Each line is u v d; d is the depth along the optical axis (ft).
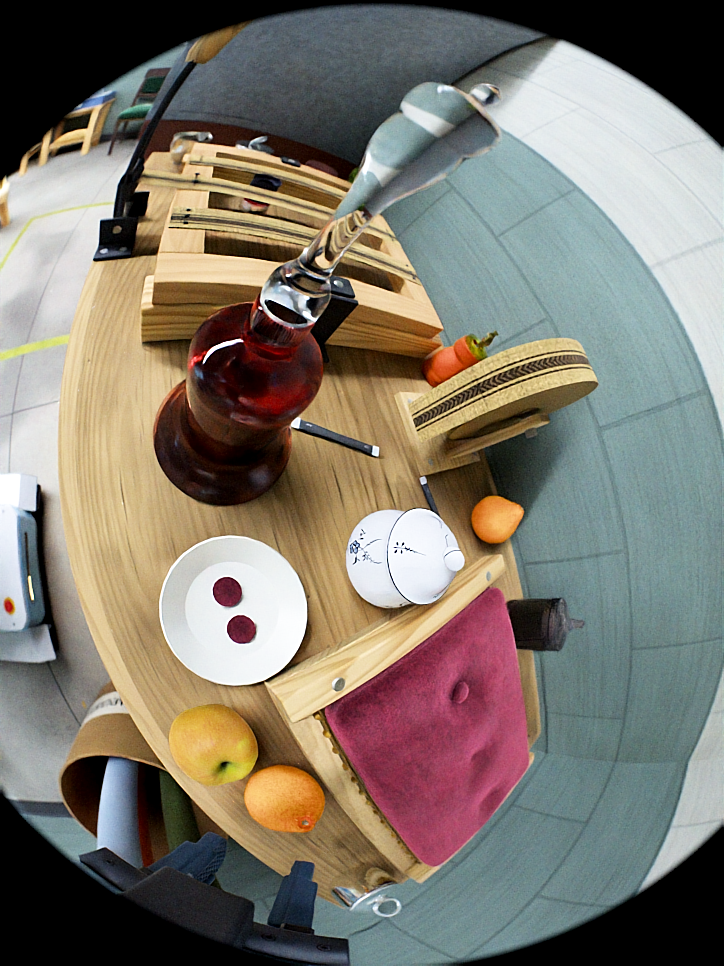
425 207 1.563
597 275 0.968
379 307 1.018
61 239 1.575
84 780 0.586
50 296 1.699
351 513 1.030
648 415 0.991
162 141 0.698
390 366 1.361
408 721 0.700
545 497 1.516
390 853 0.591
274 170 0.872
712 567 0.767
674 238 0.535
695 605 0.833
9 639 0.866
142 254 0.670
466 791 0.724
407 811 0.583
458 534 1.367
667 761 0.691
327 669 0.696
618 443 1.144
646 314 0.850
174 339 0.740
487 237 1.341
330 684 0.658
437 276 1.700
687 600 0.877
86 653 1.667
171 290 0.559
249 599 0.733
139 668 0.497
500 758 0.893
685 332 0.717
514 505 1.314
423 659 0.824
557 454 1.419
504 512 1.300
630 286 0.857
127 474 0.607
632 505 1.129
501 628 1.076
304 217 1.289
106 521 0.547
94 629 0.451
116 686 0.435
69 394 0.505
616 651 1.208
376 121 1.219
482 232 1.350
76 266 1.928
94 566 0.498
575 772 1.197
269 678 0.692
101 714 1.074
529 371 0.788
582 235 0.926
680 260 0.573
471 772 0.792
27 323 1.489
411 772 0.643
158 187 0.690
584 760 1.266
